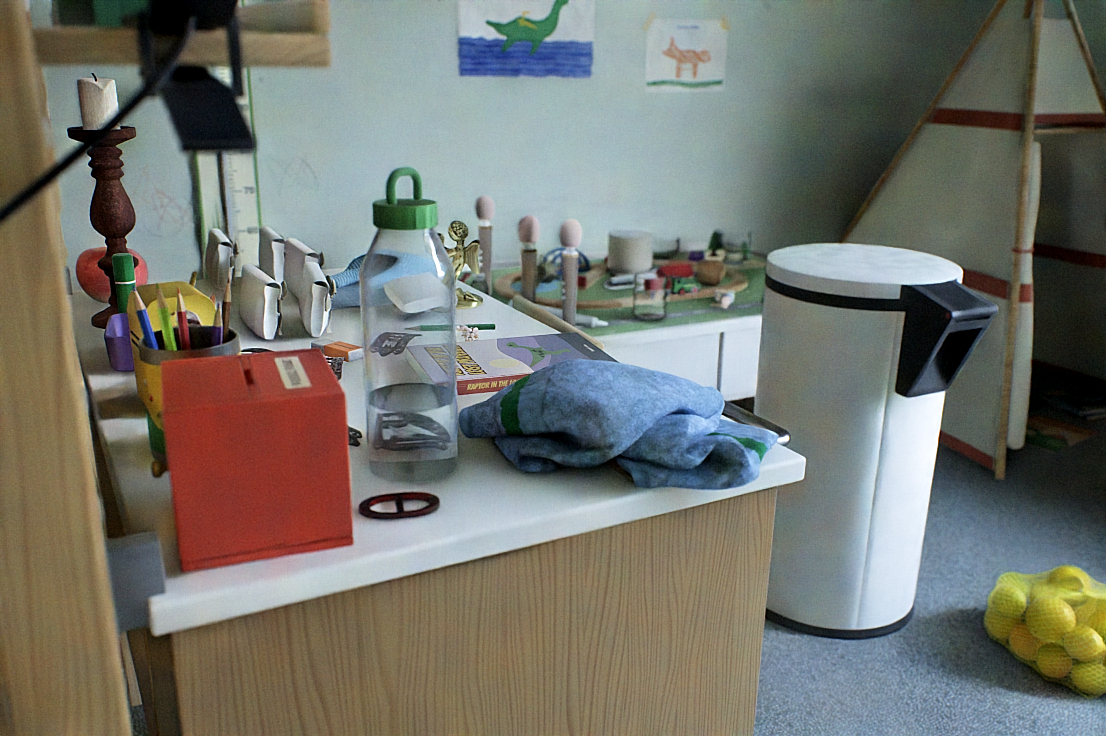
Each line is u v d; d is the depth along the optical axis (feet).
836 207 11.270
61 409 1.508
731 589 2.759
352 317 4.033
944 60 11.428
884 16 10.804
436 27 8.439
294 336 3.750
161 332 2.623
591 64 9.243
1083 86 9.239
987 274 8.955
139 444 2.705
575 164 9.473
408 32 8.335
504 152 9.078
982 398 8.732
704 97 9.968
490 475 2.551
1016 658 5.887
